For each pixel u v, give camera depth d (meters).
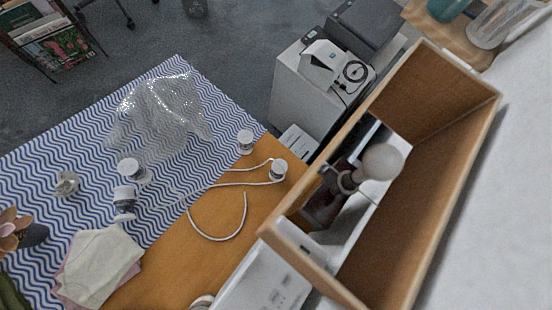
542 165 0.204
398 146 0.642
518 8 0.422
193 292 0.560
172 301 0.546
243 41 1.825
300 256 0.195
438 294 0.198
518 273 0.159
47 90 1.388
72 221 0.563
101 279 0.513
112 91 1.464
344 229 0.535
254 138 0.737
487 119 0.300
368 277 0.278
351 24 1.054
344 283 0.321
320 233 0.705
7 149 1.239
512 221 0.189
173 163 0.659
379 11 1.128
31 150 0.601
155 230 0.590
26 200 0.562
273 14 2.000
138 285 0.544
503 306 0.153
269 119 1.509
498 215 0.204
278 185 0.699
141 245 0.573
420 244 0.236
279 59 1.013
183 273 0.570
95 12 1.645
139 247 0.551
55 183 0.585
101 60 1.525
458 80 0.339
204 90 0.764
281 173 0.619
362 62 1.104
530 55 0.370
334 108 1.006
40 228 0.524
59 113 1.354
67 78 1.437
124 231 0.559
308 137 1.204
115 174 0.619
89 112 0.664
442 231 0.226
